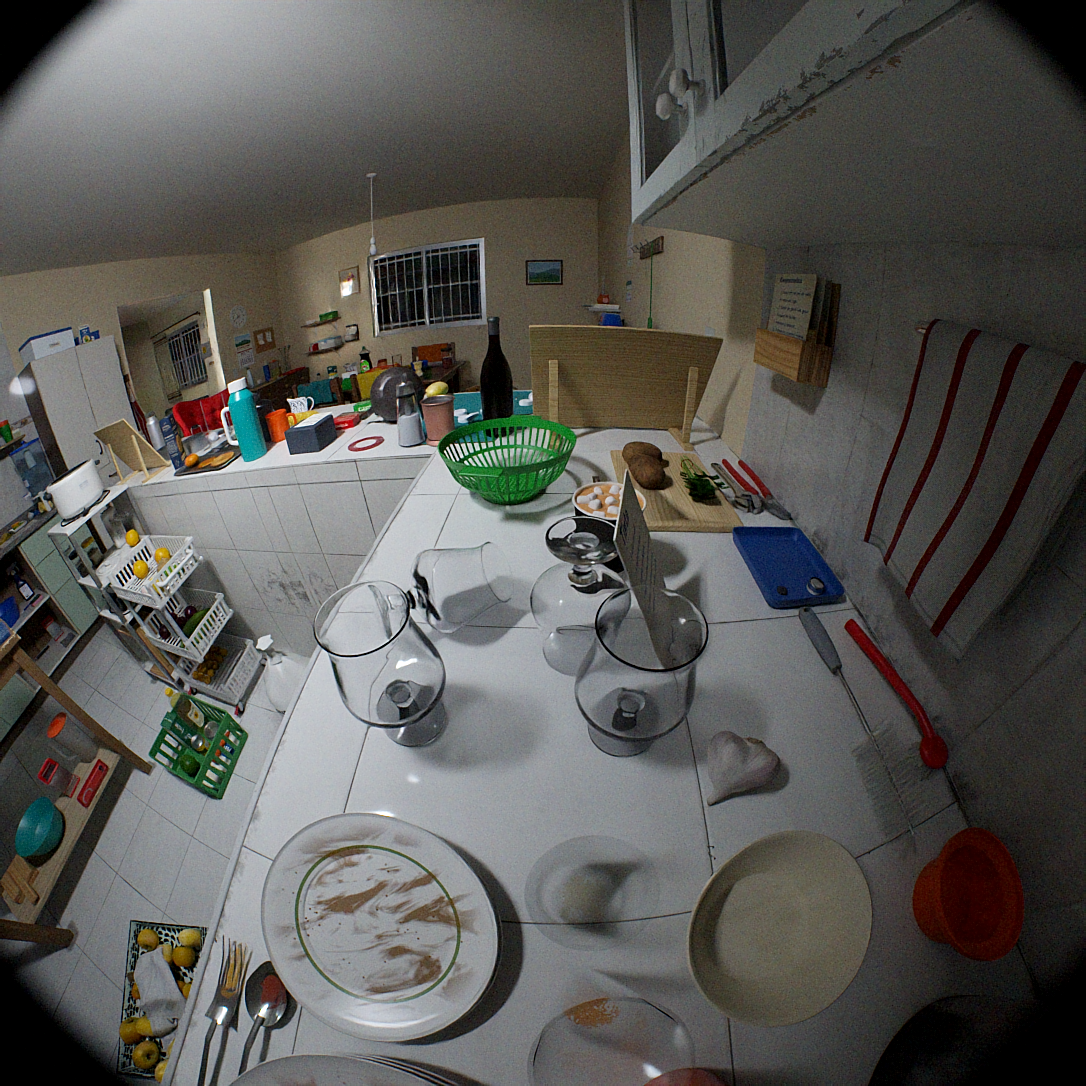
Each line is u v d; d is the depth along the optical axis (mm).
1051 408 89
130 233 921
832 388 464
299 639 1313
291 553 1053
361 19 340
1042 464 105
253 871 163
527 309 3753
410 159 1658
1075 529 97
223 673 1182
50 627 952
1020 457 123
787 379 596
